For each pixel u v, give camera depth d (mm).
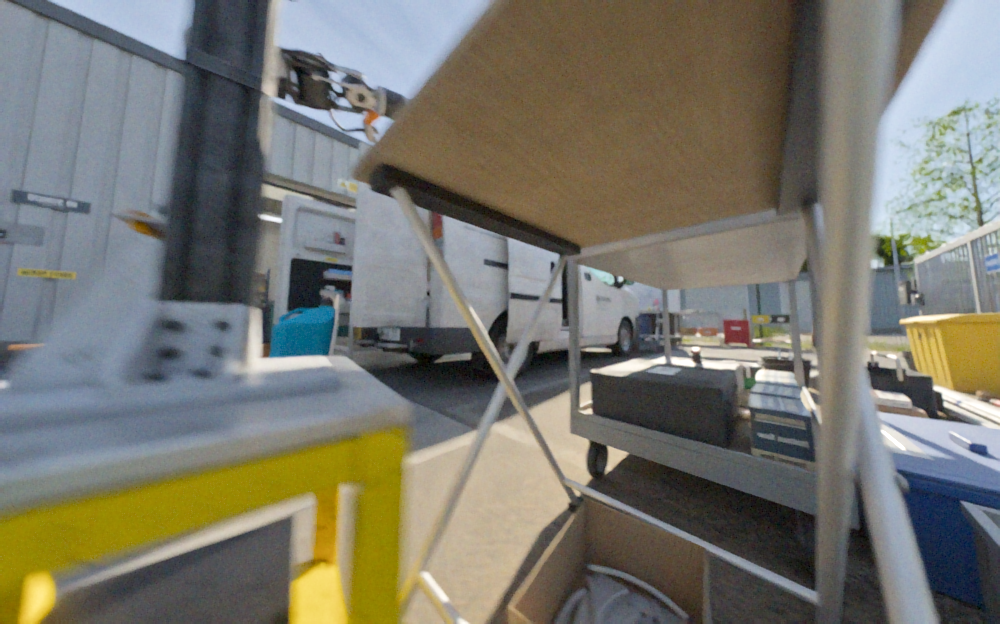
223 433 146
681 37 228
